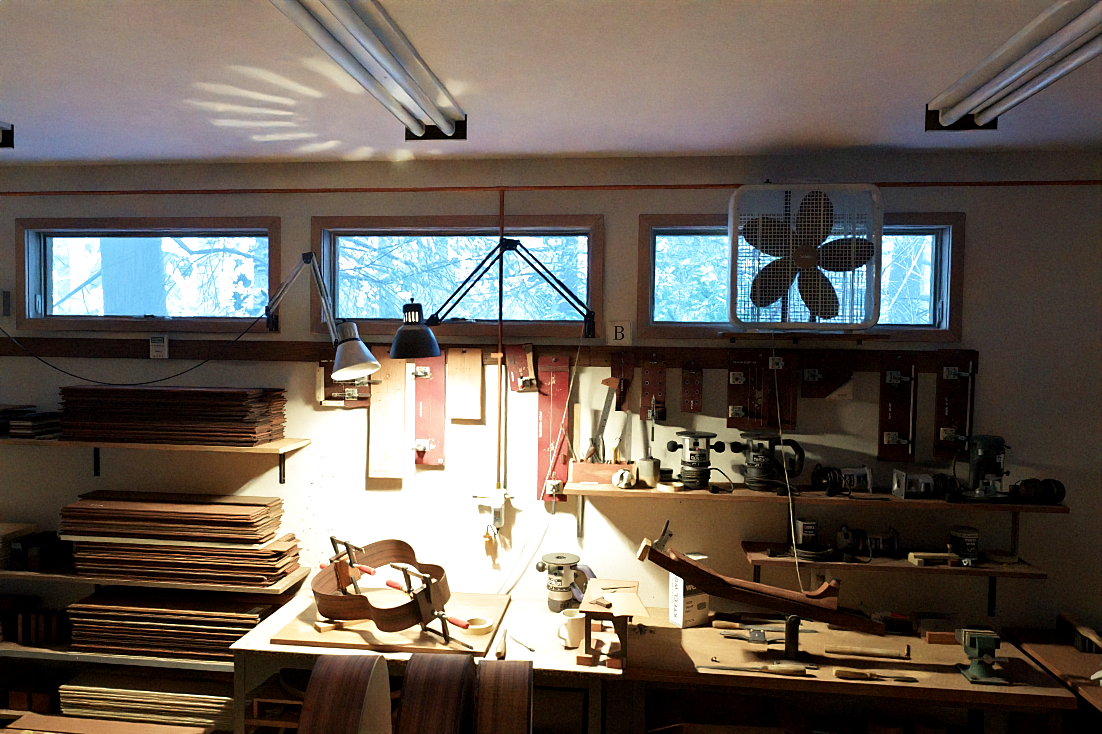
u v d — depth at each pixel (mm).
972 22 1652
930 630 2649
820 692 2365
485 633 2616
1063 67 1738
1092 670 2434
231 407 2866
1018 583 2805
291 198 3094
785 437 2888
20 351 3243
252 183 3112
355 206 3063
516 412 3011
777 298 2759
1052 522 2783
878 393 2842
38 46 1865
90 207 3203
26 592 3300
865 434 2853
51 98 2281
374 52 1682
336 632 2612
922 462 2831
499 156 2940
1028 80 1952
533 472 3011
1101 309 2739
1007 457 2794
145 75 2065
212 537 2896
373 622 2707
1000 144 2663
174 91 2199
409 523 3080
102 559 2953
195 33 1770
